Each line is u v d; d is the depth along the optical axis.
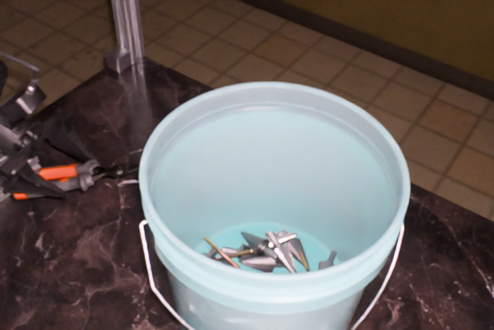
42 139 0.874
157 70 1.260
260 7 2.893
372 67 2.582
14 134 0.832
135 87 1.216
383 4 2.481
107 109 1.163
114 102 1.179
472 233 0.969
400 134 2.272
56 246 0.923
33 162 1.008
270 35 2.737
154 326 0.830
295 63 2.584
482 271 0.915
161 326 0.830
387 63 2.607
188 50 2.629
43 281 0.877
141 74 1.248
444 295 0.882
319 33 2.763
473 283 0.899
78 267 0.897
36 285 0.872
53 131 0.897
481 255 0.937
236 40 2.699
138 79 1.236
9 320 0.830
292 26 2.799
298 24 2.813
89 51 2.599
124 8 1.177
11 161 0.806
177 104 1.181
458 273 0.911
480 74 2.402
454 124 2.324
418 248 0.943
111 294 0.865
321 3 2.665
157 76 1.245
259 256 0.886
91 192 1.006
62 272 0.889
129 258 0.911
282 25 2.802
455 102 2.424
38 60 2.539
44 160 1.057
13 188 0.839
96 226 0.954
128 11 1.187
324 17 2.699
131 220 0.965
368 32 2.605
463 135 2.279
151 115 1.154
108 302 0.855
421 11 2.396
